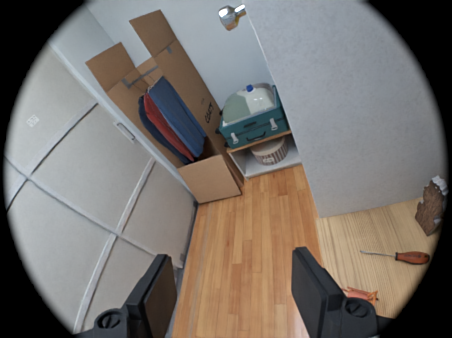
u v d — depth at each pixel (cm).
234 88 179.0
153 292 7.8
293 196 162.2
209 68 167.3
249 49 152.4
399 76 22.4
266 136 152.8
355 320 5.5
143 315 6.9
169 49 132.0
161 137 164.9
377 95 25.0
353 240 42.7
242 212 177.0
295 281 9.9
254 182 193.6
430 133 27.7
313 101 27.2
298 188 164.8
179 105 174.0
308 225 140.3
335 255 42.7
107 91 134.5
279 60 23.6
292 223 147.4
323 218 49.7
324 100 26.8
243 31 142.7
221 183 183.7
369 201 43.1
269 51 23.0
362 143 31.5
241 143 160.5
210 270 154.7
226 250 159.8
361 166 35.4
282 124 143.2
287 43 22.0
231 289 136.7
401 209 41.0
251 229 161.3
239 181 192.0
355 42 20.7
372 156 33.3
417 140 29.3
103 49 142.5
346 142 31.8
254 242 152.5
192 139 176.2
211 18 137.6
